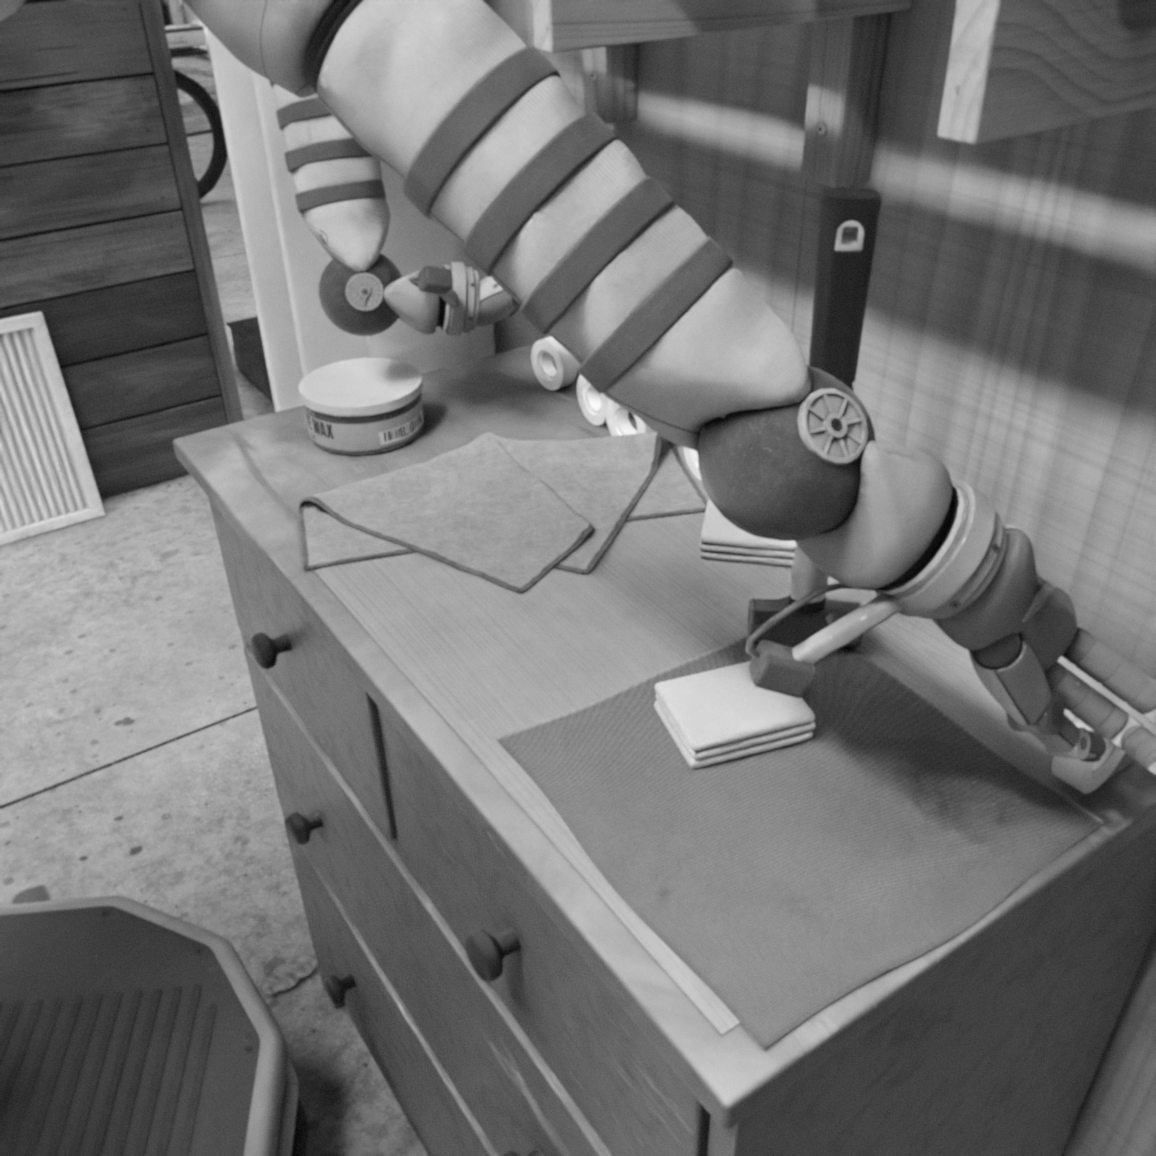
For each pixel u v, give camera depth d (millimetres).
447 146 432
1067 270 735
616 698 739
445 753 701
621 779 676
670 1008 544
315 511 955
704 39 949
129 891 1711
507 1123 904
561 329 462
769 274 976
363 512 948
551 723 719
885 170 834
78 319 2533
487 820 654
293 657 1008
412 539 907
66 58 2287
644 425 1014
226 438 1085
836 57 790
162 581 2441
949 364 843
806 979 554
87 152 2388
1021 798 654
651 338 445
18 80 2258
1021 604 506
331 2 425
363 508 952
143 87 2392
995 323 796
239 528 958
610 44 651
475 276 1008
